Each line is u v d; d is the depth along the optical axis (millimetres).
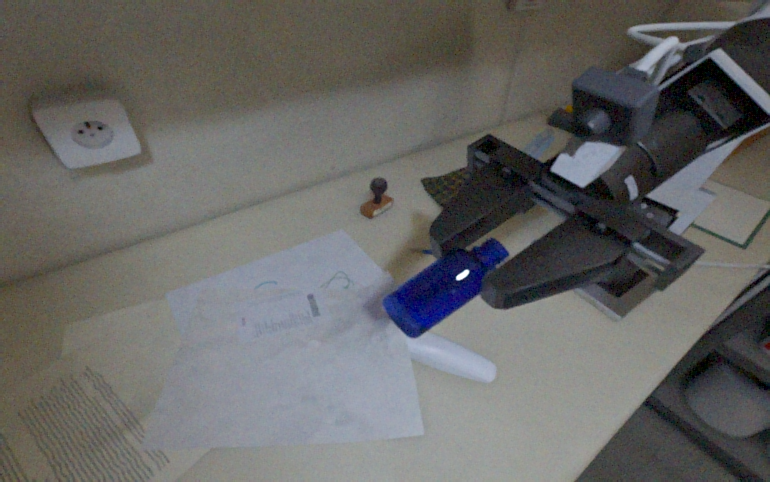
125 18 431
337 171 774
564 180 244
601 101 192
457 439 414
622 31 1098
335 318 519
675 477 1185
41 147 458
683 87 261
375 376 450
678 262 196
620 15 1039
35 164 465
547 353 502
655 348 518
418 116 815
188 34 475
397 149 840
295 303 536
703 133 246
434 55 735
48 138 422
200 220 653
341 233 656
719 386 1161
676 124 241
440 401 445
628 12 1054
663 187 484
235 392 435
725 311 924
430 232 235
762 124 248
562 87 1094
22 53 400
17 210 484
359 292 553
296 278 572
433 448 406
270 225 661
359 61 645
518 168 249
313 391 443
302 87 613
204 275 567
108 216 556
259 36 526
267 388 441
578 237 216
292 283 565
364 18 602
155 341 479
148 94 490
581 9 920
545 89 1047
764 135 1039
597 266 204
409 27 662
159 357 463
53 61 418
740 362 1031
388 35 647
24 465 373
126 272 562
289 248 620
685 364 1147
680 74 250
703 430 1204
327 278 577
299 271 584
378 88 705
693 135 243
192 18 467
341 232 657
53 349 464
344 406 432
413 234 666
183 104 522
